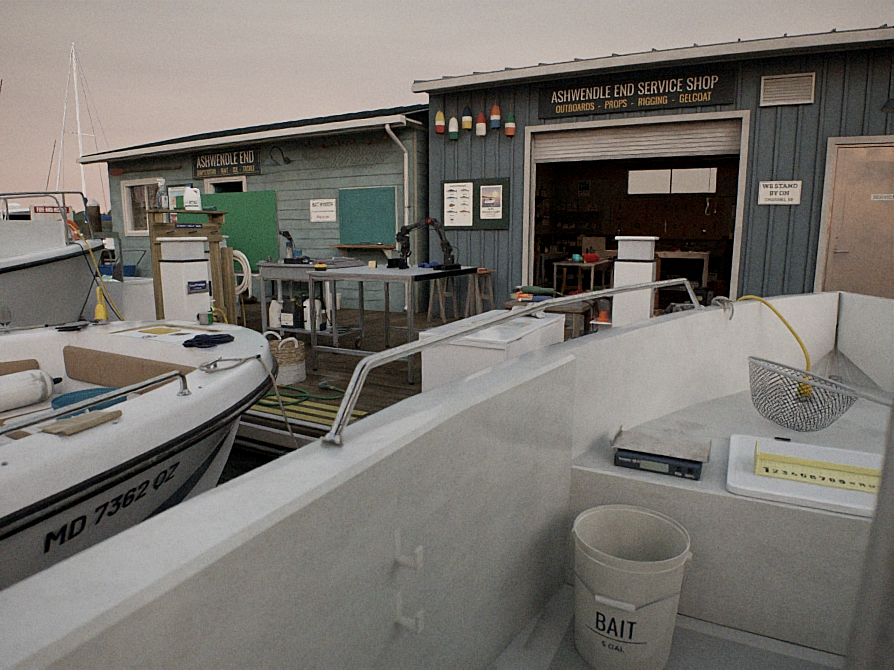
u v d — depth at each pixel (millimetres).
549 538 1722
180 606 655
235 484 881
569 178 12355
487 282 7324
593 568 1433
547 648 1565
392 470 1038
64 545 1423
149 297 7013
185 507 807
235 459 3850
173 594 645
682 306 4763
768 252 5952
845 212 5557
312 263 5366
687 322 2335
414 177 7895
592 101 6535
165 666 640
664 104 6178
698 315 2383
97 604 592
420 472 1128
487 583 1443
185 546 707
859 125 5392
